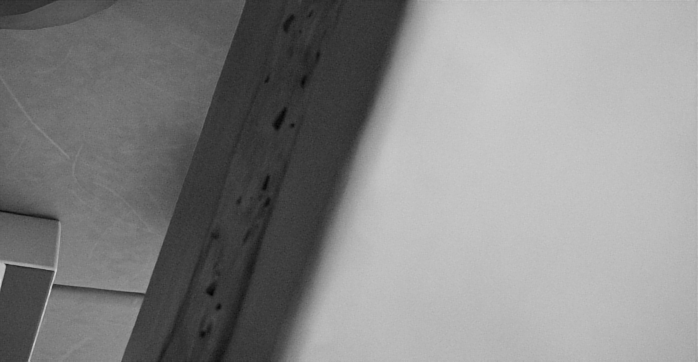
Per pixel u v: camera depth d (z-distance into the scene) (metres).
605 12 0.086
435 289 0.085
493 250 0.086
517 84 0.085
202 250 0.113
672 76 0.087
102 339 0.372
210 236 0.111
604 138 0.086
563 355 0.088
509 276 0.086
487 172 0.085
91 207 0.334
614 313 0.088
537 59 0.085
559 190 0.086
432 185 0.084
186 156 0.323
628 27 0.086
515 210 0.086
